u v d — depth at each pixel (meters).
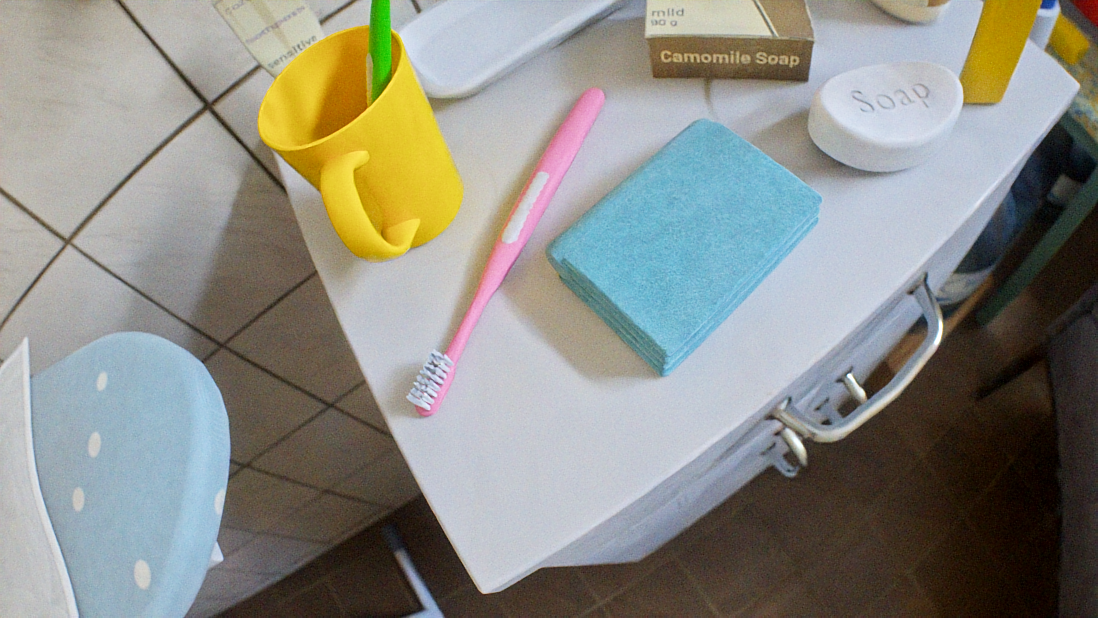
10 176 0.256
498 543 0.224
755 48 0.275
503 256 0.271
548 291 0.268
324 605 1.008
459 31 0.361
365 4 0.350
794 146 0.273
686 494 0.409
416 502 1.071
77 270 0.344
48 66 0.232
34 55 0.220
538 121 0.314
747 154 0.253
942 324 0.311
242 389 0.566
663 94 0.305
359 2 0.346
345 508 0.941
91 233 0.335
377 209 0.256
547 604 0.939
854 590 0.824
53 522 0.216
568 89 0.320
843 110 0.239
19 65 0.216
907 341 0.838
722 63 0.289
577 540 0.225
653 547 0.774
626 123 0.301
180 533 0.200
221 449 0.228
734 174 0.250
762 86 0.294
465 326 0.263
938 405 0.921
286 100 0.244
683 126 0.292
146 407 0.231
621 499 0.222
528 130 0.313
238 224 0.422
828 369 0.352
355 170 0.221
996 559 0.761
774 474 0.953
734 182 0.248
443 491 0.238
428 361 0.266
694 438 0.226
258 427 0.631
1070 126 0.532
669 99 0.302
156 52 0.282
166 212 0.370
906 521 0.851
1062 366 0.582
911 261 0.234
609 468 0.229
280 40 0.289
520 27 0.349
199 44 0.298
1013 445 0.841
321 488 0.836
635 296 0.236
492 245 0.286
